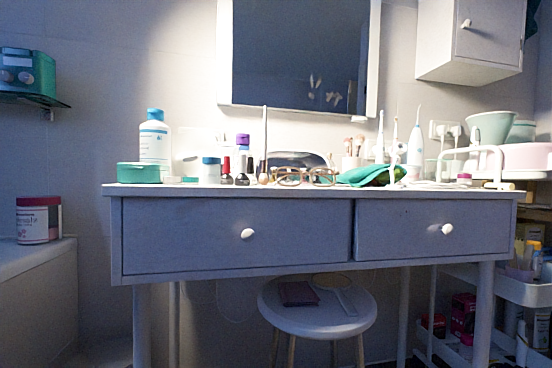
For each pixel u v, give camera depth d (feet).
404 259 1.789
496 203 1.953
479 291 2.136
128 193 1.320
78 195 2.483
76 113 2.441
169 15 2.581
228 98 2.665
